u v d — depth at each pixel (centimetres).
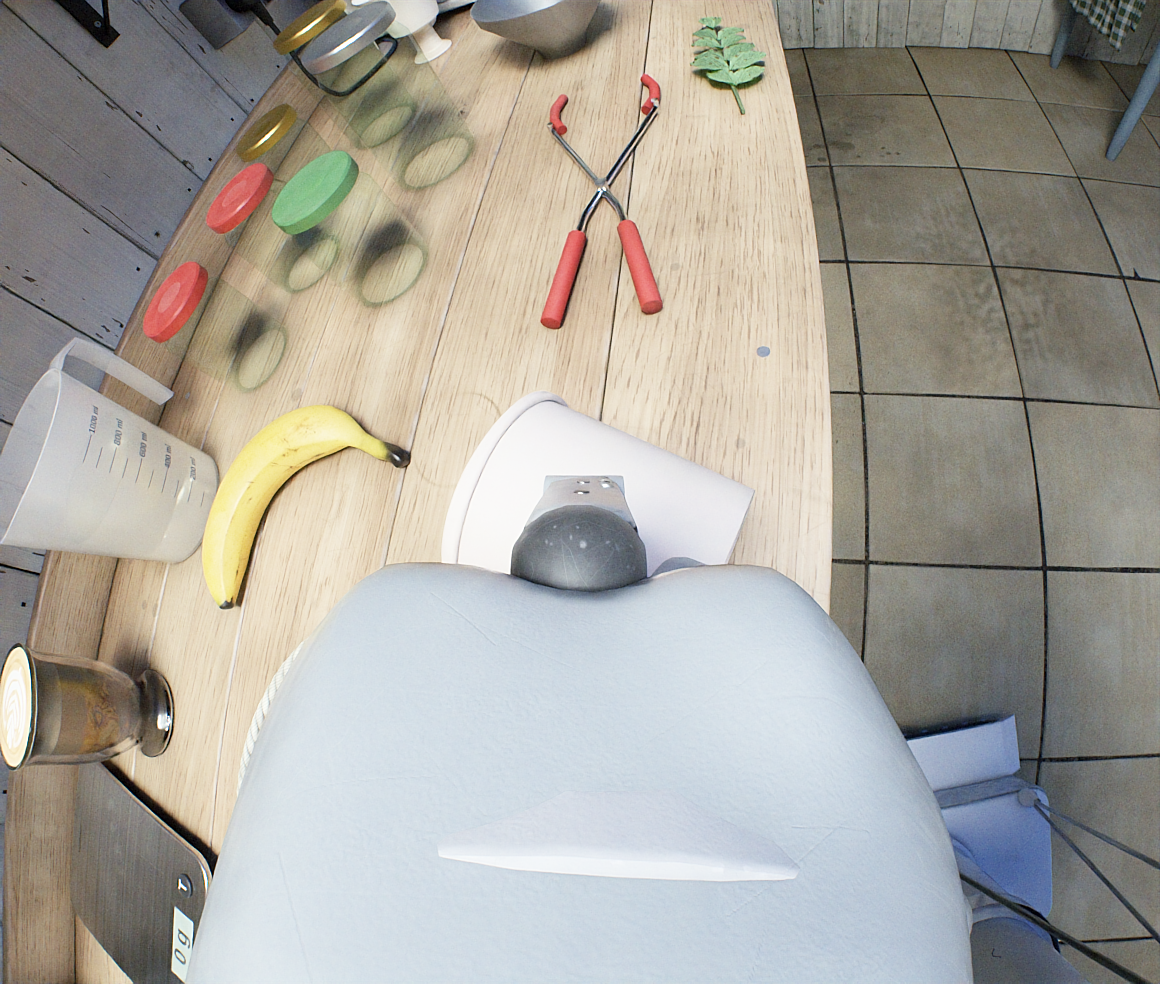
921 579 95.6
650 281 29.2
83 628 37.7
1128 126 89.7
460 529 18.9
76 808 32.3
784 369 26.2
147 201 42.4
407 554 30.2
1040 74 118.7
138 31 35.6
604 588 5.3
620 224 31.4
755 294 28.1
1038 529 89.2
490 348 33.0
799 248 28.1
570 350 30.9
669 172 33.2
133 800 30.0
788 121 31.6
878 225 122.8
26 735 22.1
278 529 34.6
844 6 132.7
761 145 31.5
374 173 46.0
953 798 65.9
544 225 35.2
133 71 36.7
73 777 34.6
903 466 103.8
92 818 31.2
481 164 40.4
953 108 126.0
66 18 28.5
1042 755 75.8
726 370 27.3
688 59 37.3
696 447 26.5
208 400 43.2
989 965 30.3
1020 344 101.0
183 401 45.0
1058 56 112.4
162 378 45.5
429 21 47.6
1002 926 34.7
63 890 30.7
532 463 18.8
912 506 100.7
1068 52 114.7
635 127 36.1
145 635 36.9
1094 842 65.2
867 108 136.4
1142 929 54.2
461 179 40.5
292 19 53.8
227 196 35.0
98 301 39.5
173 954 24.7
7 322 31.4
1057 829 47.5
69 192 34.4
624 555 5.5
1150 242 92.8
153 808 31.3
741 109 32.7
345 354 37.8
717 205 31.0
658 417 27.7
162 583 37.9
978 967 31.1
